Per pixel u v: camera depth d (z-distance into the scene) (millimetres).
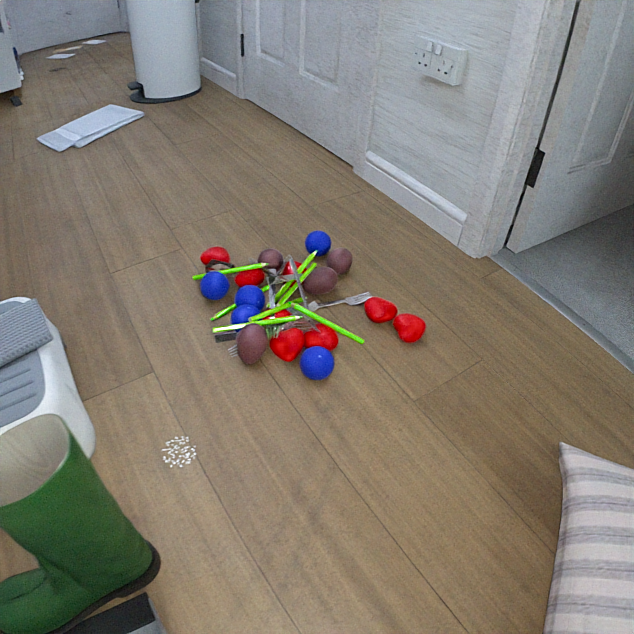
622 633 408
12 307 763
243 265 1095
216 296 976
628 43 858
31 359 680
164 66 1822
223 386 841
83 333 916
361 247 1166
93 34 3190
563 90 872
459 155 1081
